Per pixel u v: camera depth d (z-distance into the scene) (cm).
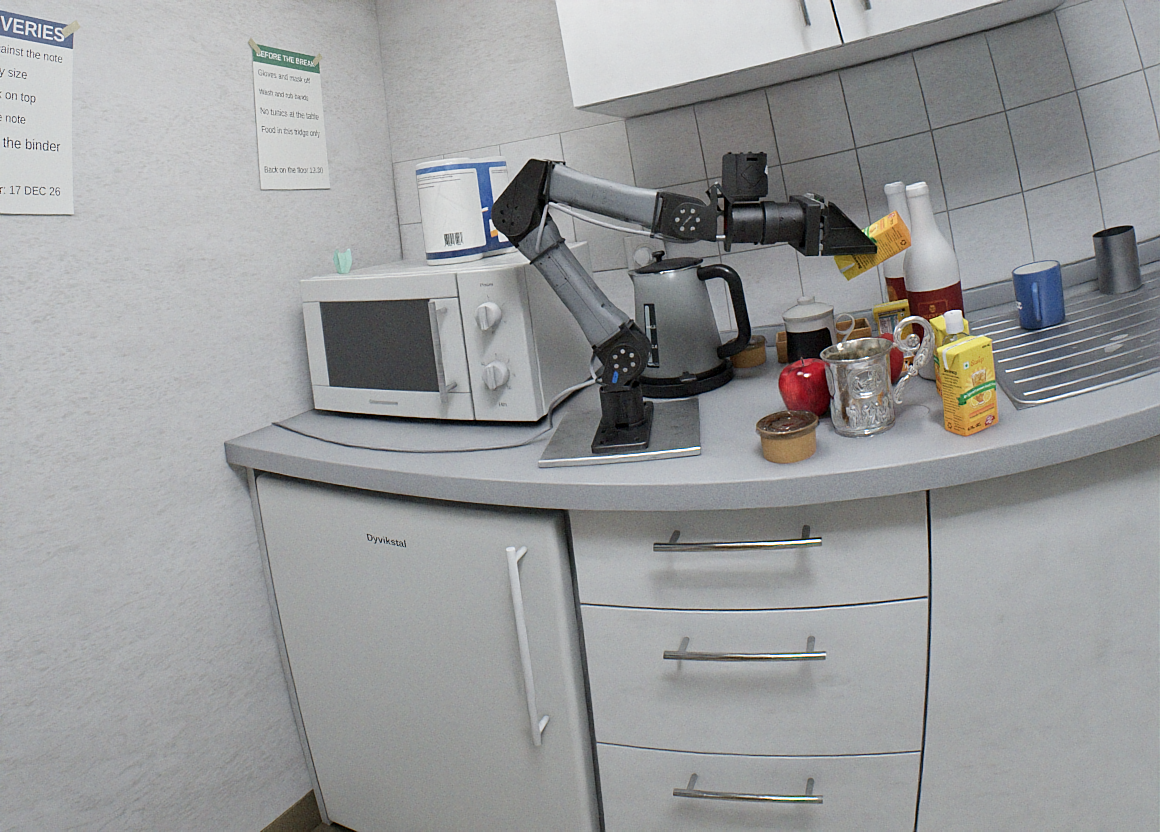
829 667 52.8
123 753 58.8
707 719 57.1
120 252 96.3
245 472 101.3
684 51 105.7
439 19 169.6
